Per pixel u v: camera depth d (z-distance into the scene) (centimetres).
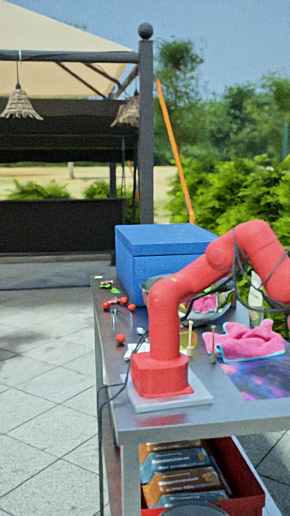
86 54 350.5
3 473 238.3
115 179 664.9
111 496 190.5
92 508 214.6
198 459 194.7
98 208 533.1
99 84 568.8
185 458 194.7
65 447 259.4
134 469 122.8
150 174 369.0
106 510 213.3
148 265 212.7
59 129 544.0
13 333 426.1
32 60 347.1
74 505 216.4
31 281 602.4
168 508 152.4
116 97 568.3
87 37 379.0
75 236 540.8
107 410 254.8
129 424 121.6
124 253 235.2
